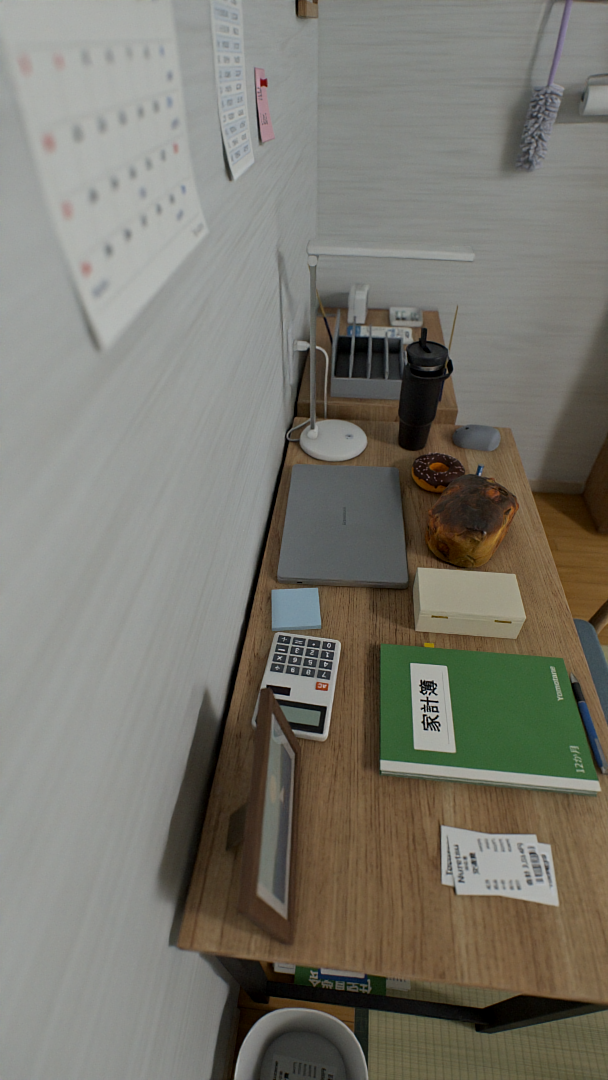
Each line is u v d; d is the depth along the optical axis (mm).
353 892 551
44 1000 296
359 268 1636
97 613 329
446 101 1339
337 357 1415
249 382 744
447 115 1358
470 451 1124
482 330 1732
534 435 1986
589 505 2061
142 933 451
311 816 605
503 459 1103
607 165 1398
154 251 369
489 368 1820
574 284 1608
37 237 243
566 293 1628
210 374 544
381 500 981
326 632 789
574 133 1358
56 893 301
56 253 259
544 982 498
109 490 334
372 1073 958
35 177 239
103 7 286
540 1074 956
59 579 282
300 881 558
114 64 302
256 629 793
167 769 490
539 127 1316
